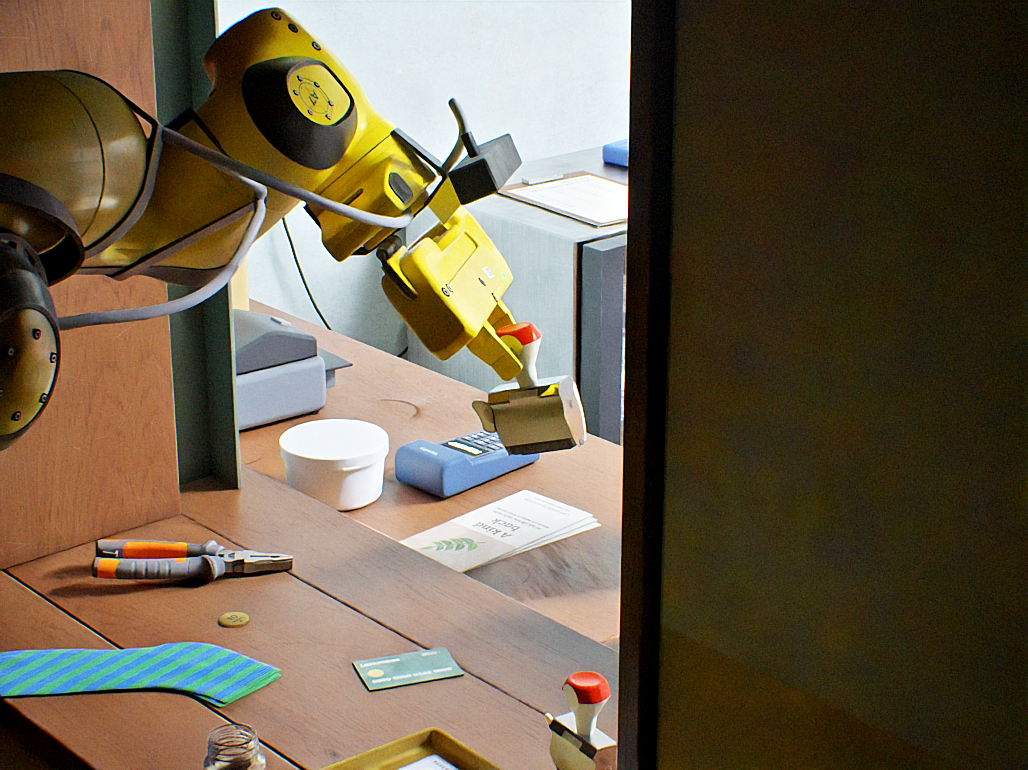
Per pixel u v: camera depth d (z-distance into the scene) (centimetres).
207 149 125.1
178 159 141.8
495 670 179.8
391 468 235.0
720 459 120.1
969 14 99.7
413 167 149.7
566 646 184.1
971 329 104.0
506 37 387.0
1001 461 104.5
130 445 205.3
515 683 177.6
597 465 235.8
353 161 147.9
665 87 116.3
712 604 123.4
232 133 139.2
